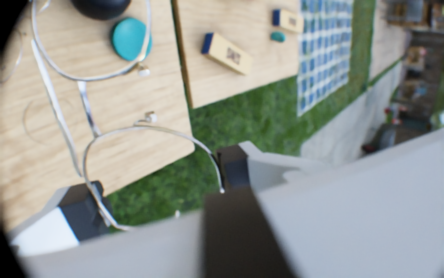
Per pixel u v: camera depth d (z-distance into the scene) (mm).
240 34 690
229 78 700
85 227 64
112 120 298
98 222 68
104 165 303
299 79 1920
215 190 1423
